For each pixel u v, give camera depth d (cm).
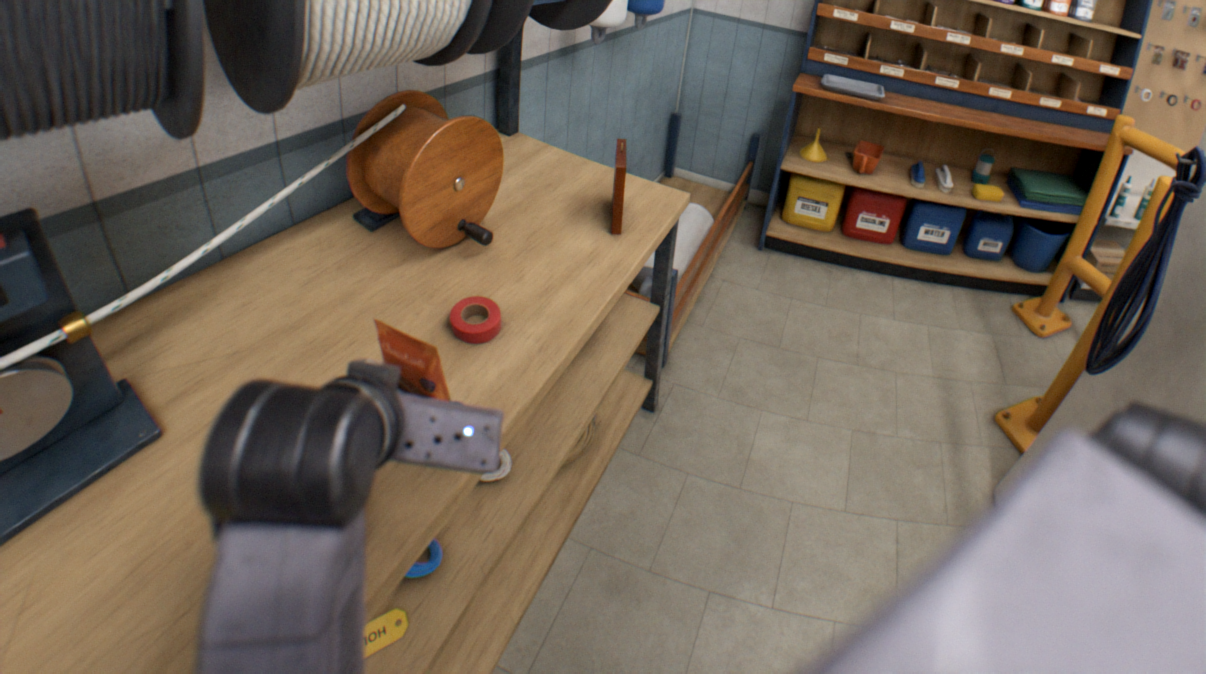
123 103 17.6
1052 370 143.0
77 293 21.1
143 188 29.9
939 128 231.6
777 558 71.5
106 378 16.9
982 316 178.3
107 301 23.8
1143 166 211.9
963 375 142.5
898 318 174.8
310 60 32.9
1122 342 64.7
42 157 19.7
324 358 35.2
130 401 18.1
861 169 204.4
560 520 61.6
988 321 174.8
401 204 52.8
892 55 232.4
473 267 62.1
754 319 164.3
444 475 29.2
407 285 52.8
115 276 25.2
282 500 9.0
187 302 30.8
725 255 202.9
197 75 20.5
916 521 83.4
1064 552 5.5
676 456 98.1
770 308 172.3
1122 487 6.8
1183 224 72.0
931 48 228.7
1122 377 69.9
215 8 32.5
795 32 241.2
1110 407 68.5
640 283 152.8
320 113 59.1
